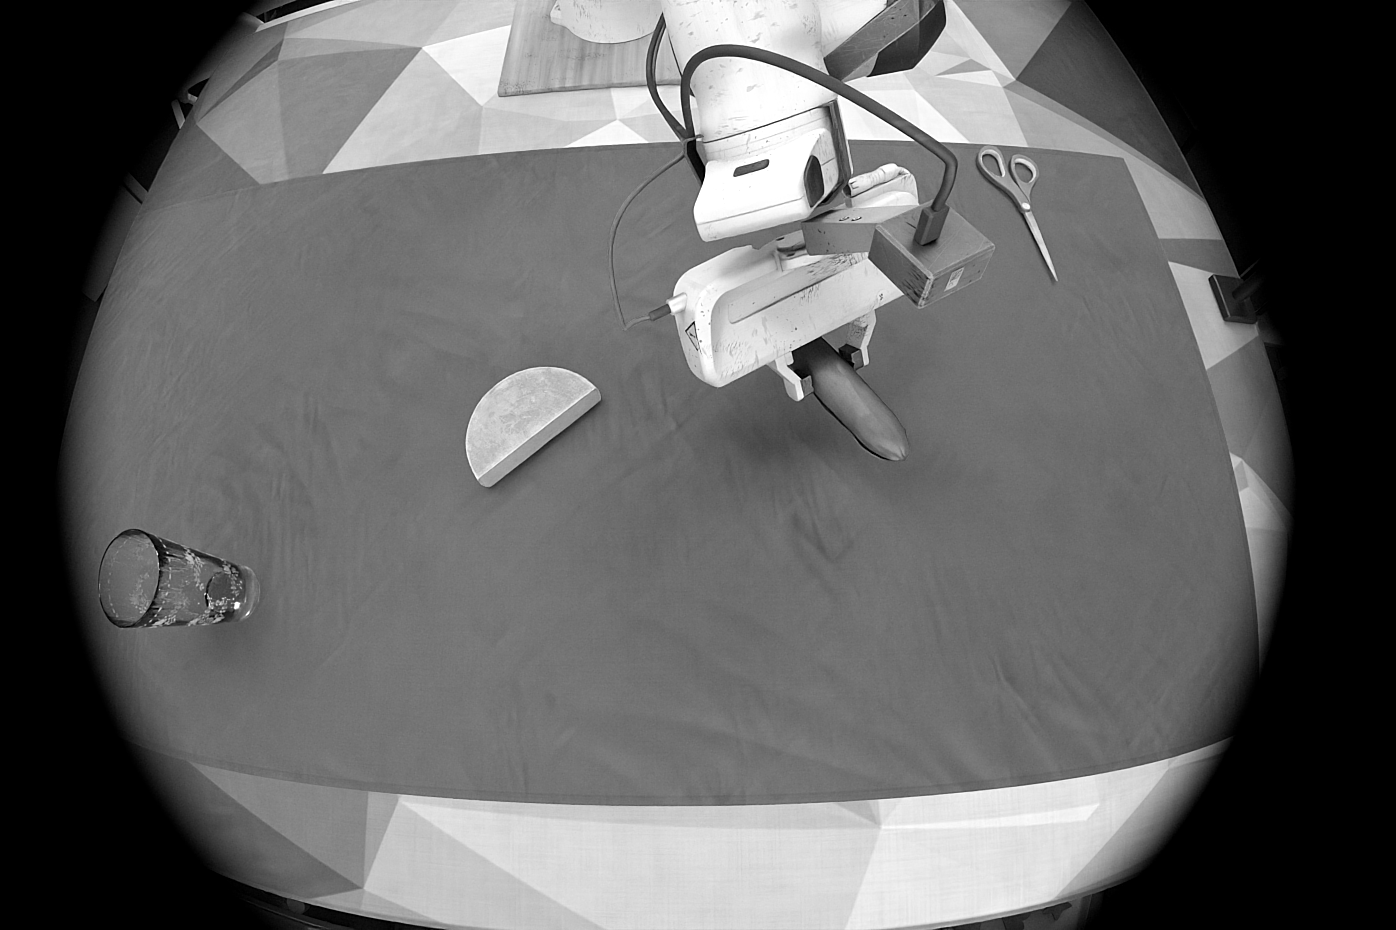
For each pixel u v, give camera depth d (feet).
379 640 1.545
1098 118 2.077
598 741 1.448
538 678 1.502
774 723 1.446
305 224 2.028
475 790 1.417
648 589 1.564
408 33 2.379
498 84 2.215
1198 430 1.640
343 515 1.663
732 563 1.577
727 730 1.445
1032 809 1.344
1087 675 1.439
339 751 1.453
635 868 1.350
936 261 0.787
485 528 1.635
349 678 1.514
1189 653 1.433
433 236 1.971
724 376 1.223
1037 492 1.604
